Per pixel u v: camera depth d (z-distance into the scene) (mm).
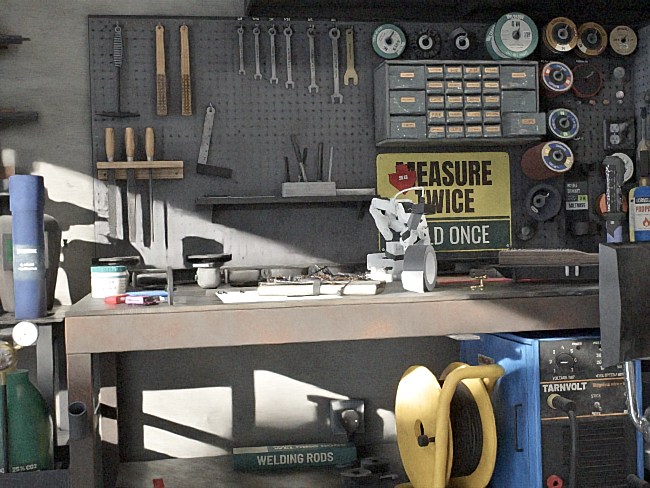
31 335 1962
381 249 2960
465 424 2187
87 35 2816
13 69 2777
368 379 2978
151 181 2791
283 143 2926
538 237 3061
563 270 2312
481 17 3014
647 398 2465
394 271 2322
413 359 3004
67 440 2606
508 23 2927
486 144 2970
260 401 2915
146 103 2829
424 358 3011
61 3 2802
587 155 3090
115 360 2766
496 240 3030
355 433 2970
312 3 2873
